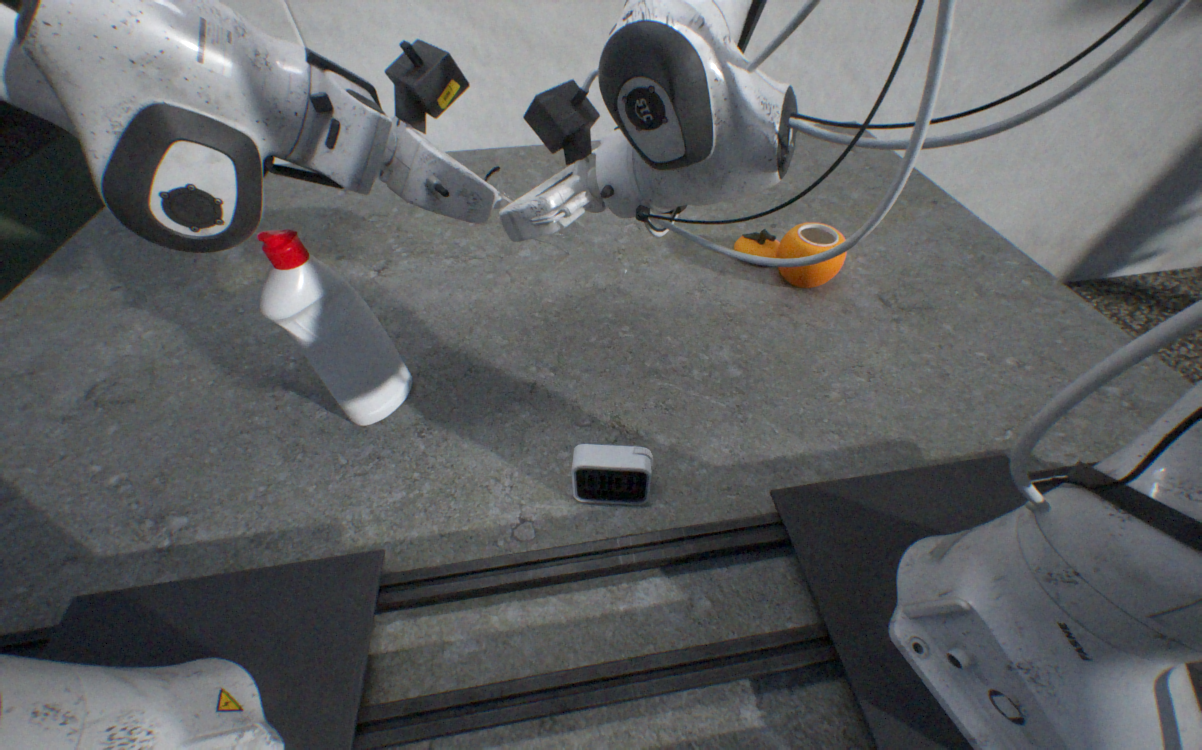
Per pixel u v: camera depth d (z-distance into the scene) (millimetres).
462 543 494
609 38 316
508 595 460
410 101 399
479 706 381
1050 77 252
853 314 728
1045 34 1219
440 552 488
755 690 406
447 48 1029
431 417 603
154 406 619
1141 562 245
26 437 588
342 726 364
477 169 1064
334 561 448
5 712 225
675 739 385
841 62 1190
